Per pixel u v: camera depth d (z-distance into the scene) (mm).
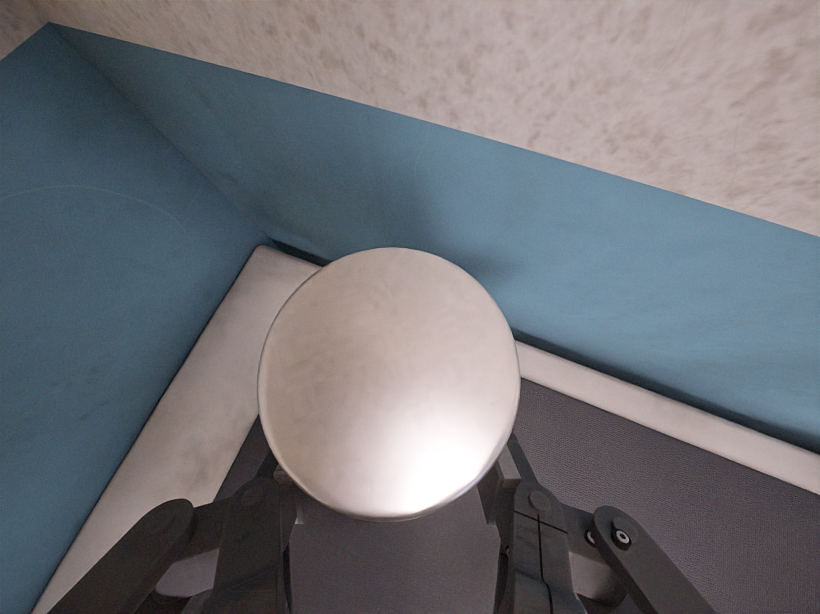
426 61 58
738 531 152
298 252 243
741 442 169
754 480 160
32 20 87
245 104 92
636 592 52
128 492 166
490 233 107
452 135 73
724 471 162
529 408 175
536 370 185
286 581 64
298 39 64
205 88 92
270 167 125
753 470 162
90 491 163
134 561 51
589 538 63
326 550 154
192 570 58
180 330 185
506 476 74
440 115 69
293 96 81
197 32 73
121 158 123
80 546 157
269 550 55
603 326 144
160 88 101
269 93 84
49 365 124
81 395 141
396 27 54
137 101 116
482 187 86
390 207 117
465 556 152
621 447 167
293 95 81
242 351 193
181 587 58
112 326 144
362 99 73
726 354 121
